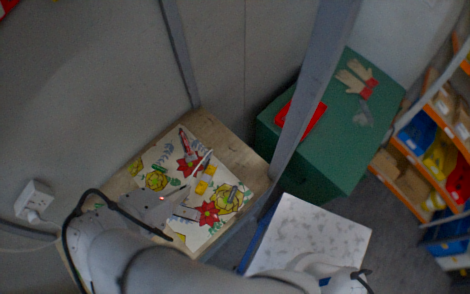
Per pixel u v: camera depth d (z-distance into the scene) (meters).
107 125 0.451
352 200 1.410
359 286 0.246
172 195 0.394
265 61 0.875
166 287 0.106
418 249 1.184
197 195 0.554
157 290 0.105
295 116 0.295
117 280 0.109
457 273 0.874
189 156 0.587
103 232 0.167
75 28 0.244
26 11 0.142
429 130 1.031
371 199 1.405
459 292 0.842
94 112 0.397
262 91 1.067
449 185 0.867
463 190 0.855
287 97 1.024
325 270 0.334
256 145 1.231
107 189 0.559
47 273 0.552
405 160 1.257
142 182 0.569
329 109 0.993
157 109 0.559
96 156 0.479
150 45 0.400
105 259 0.134
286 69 1.100
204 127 0.645
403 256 1.180
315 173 0.902
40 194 0.334
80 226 0.190
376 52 1.205
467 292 0.783
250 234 1.334
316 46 0.185
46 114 0.294
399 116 1.141
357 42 1.274
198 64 0.595
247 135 1.353
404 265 1.146
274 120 0.938
